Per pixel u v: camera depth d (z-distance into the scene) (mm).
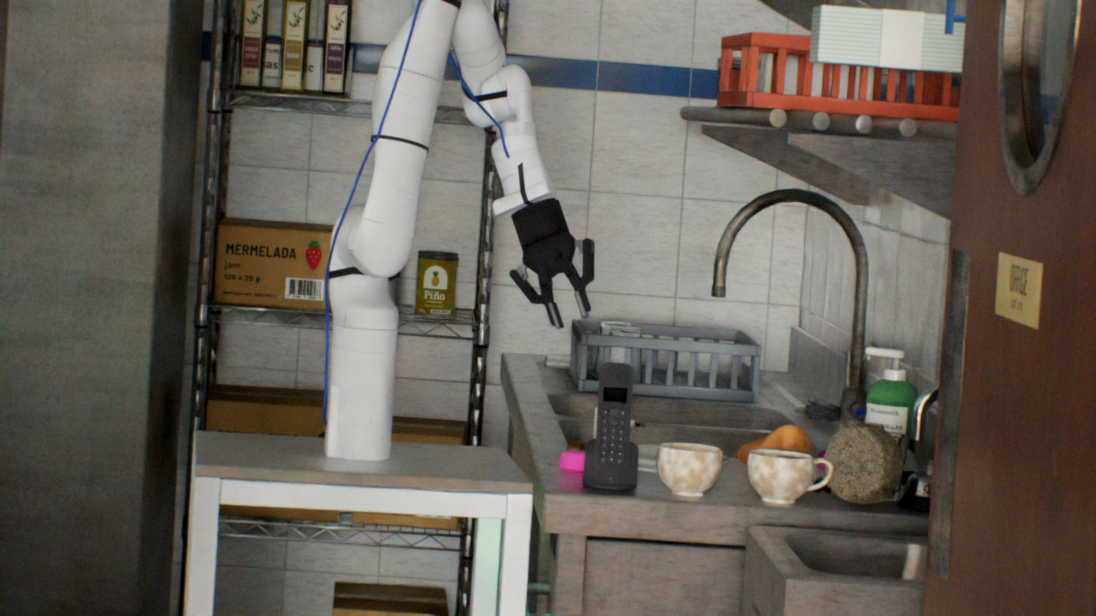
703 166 5863
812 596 3331
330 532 5469
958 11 4329
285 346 5838
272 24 5796
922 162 3837
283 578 5867
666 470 3835
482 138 5834
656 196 5862
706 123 5858
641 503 3778
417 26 3780
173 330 5516
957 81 4302
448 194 5837
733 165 5866
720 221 5872
